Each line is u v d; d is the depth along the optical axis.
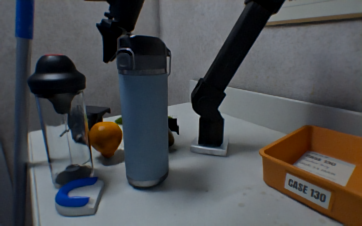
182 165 0.447
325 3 0.491
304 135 0.489
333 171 0.416
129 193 0.361
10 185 0.842
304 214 0.316
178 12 0.942
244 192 0.364
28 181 0.892
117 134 0.449
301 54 0.557
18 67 0.398
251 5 0.416
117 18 0.426
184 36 0.935
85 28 0.891
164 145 0.365
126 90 0.324
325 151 0.481
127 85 0.320
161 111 0.343
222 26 0.754
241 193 0.362
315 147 0.496
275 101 0.616
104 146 0.437
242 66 0.713
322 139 0.483
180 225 0.297
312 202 0.317
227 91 0.758
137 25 1.019
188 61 0.941
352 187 0.371
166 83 0.346
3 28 0.740
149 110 0.329
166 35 1.048
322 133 0.482
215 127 0.482
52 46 0.836
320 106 0.523
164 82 0.338
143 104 0.324
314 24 0.521
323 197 0.304
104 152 0.450
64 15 0.837
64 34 0.851
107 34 0.445
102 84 0.984
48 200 0.344
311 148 0.502
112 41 0.450
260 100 0.655
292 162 0.450
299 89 0.575
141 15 1.020
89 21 0.894
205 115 0.461
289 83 0.594
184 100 1.014
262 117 0.659
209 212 0.320
